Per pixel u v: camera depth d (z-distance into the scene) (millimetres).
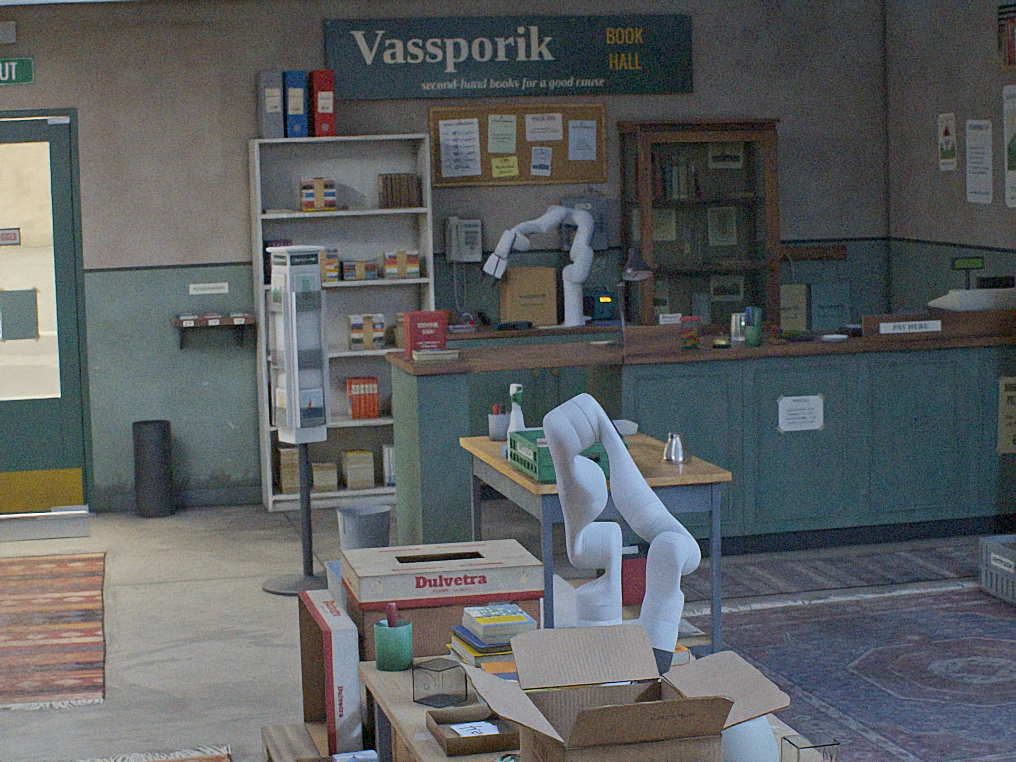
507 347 9423
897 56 11256
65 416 10666
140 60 10530
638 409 8999
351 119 10805
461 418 8831
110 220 10591
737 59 11227
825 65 11342
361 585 5764
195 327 10751
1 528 10329
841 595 8299
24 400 10609
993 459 9405
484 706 3959
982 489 9409
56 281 10577
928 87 10889
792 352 9094
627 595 7362
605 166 11116
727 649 7483
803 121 11351
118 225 10603
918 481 9333
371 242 10888
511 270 10866
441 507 8857
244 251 10762
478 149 10958
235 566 9269
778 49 11272
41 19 10394
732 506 9146
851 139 11425
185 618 8248
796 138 11353
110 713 6847
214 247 10725
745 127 10884
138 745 6465
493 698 3208
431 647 5833
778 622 7874
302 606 6112
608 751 3120
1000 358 9349
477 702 4112
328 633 5600
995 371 9357
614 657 3511
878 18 11380
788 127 11335
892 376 9245
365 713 5822
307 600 5979
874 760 6065
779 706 3170
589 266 10830
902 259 11375
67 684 7222
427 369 8744
